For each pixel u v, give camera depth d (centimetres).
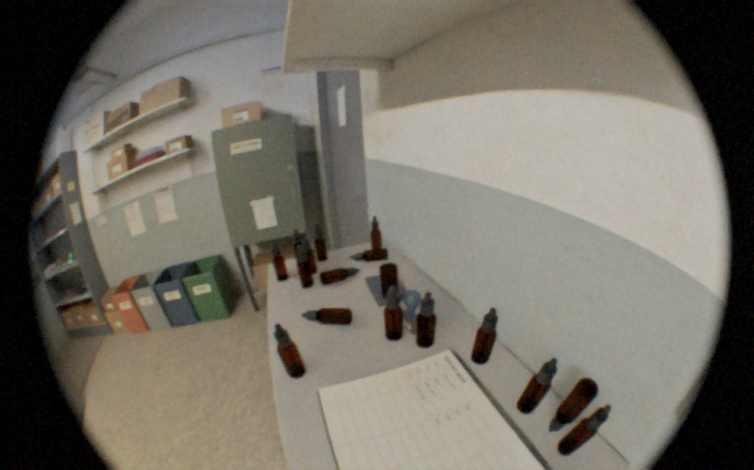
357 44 39.4
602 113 15.5
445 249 52.1
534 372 31.6
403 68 48.8
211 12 109.7
